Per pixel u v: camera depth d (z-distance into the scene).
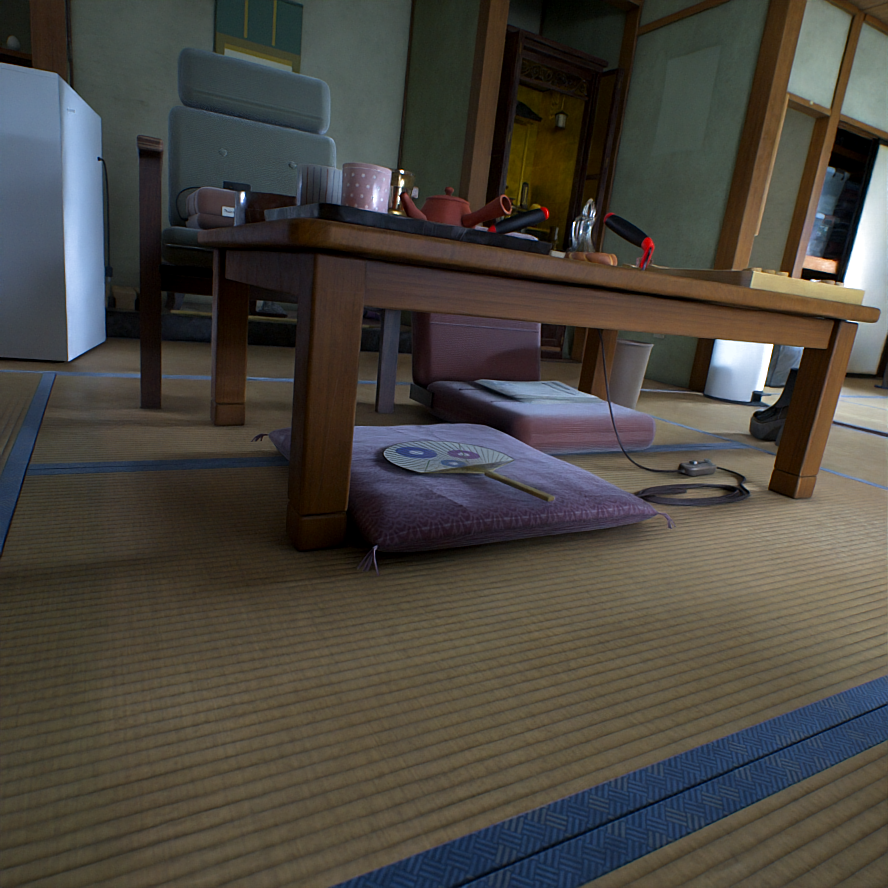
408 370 2.806
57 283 1.963
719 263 3.153
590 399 1.763
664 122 3.457
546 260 0.896
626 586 0.889
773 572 1.001
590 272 0.939
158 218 1.491
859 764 0.577
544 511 0.993
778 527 1.227
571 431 1.558
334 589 0.785
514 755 0.538
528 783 0.509
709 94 3.201
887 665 0.758
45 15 2.363
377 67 3.933
